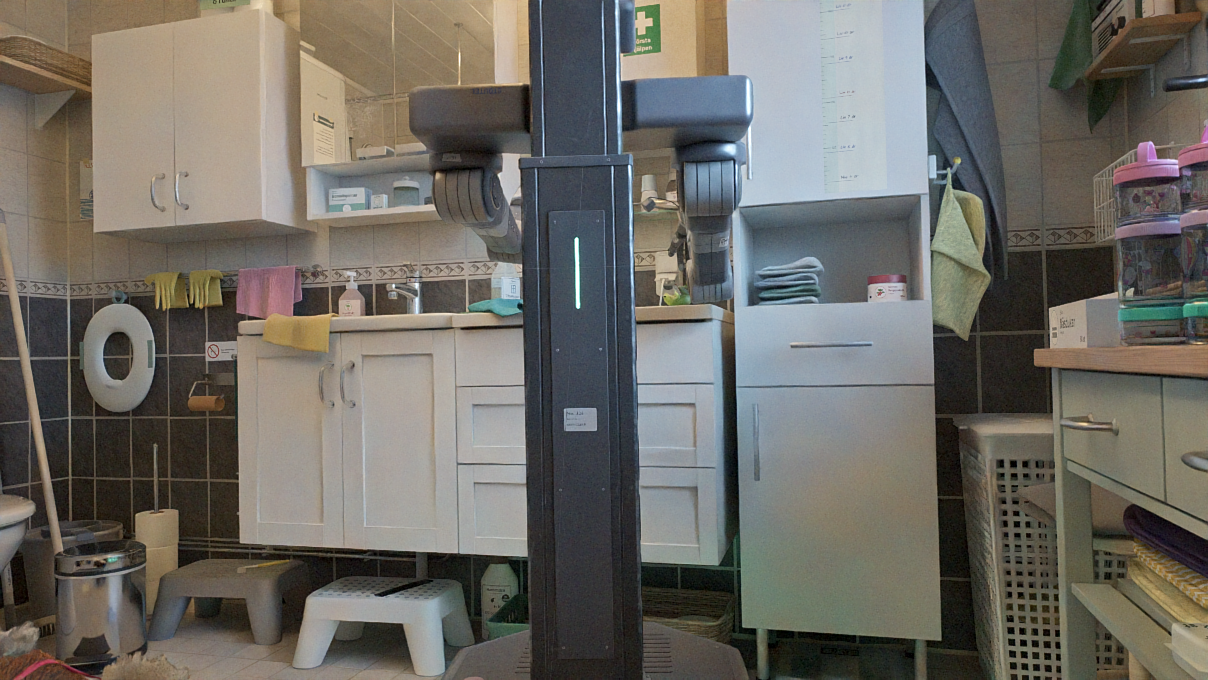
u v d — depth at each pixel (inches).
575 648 45.56
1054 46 78.78
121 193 96.25
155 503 99.13
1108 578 73.12
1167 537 43.25
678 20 82.25
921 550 68.50
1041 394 78.69
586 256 45.93
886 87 69.72
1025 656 65.72
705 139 53.03
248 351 81.98
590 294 45.88
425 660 77.40
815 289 75.66
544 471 45.92
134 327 105.50
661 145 54.29
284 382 81.18
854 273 82.84
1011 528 64.39
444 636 85.44
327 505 79.33
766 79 72.44
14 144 103.92
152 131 95.16
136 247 107.76
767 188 72.29
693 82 49.70
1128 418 37.61
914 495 68.71
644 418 71.34
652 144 53.99
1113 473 39.88
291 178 95.96
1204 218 34.13
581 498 45.69
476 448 75.22
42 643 89.08
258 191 91.16
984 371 80.07
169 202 94.39
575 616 45.59
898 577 68.96
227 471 103.51
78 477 109.91
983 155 75.92
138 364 105.23
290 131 96.01
